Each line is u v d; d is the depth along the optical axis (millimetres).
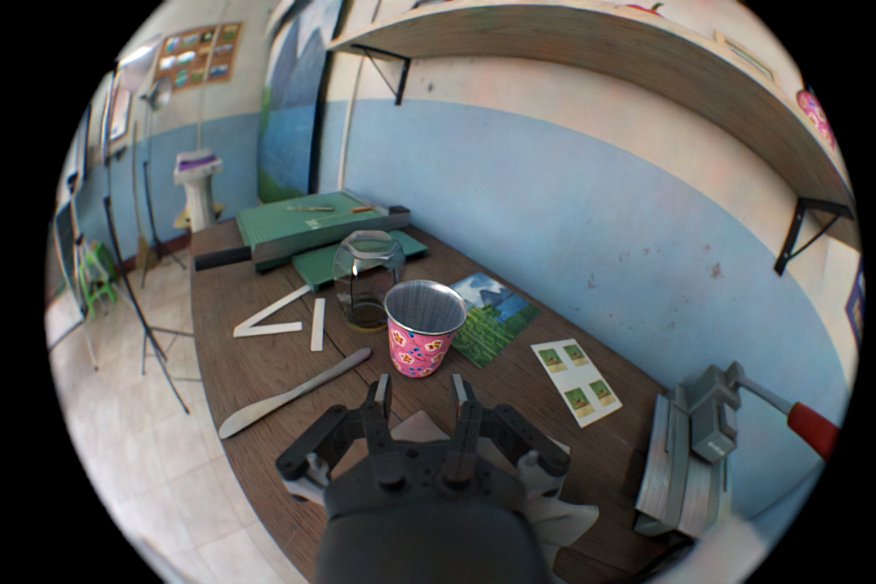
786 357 153
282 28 824
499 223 500
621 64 201
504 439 135
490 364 334
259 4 598
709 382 227
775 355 176
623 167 315
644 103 247
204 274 312
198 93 810
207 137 1130
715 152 199
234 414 173
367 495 74
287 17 751
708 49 60
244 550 308
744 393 231
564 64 293
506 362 343
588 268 412
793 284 137
